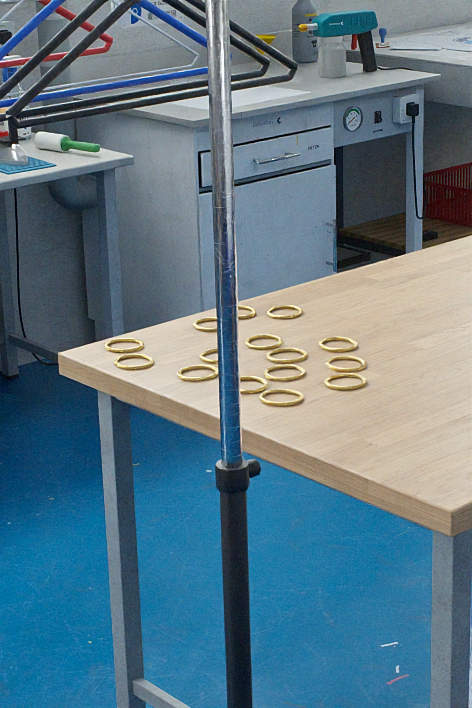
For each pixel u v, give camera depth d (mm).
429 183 5906
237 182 4687
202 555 3779
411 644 3350
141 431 4547
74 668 3297
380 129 5035
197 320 2823
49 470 4296
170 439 4482
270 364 2607
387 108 5034
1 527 3961
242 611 1896
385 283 3028
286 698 3162
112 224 4391
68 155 4346
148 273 4867
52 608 3549
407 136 5176
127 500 2774
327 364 2585
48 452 4417
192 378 2539
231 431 1822
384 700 3144
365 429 2324
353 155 5908
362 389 2483
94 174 4382
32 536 3906
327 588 3601
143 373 2583
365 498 2172
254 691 3191
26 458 4381
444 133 6214
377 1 5804
